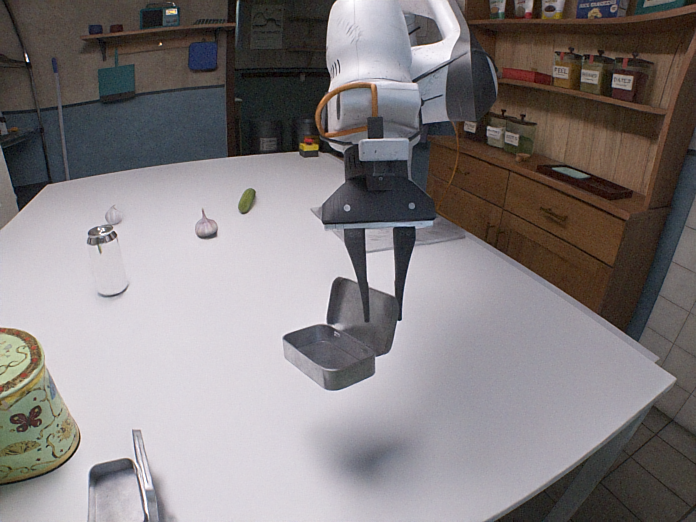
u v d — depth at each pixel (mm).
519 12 1519
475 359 578
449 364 568
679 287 1198
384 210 362
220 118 2540
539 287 781
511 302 726
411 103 297
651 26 1032
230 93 2482
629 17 1018
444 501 361
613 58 1276
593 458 622
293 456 413
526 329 647
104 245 631
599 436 422
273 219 1057
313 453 419
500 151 1728
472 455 417
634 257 1200
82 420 409
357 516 346
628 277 1239
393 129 347
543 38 1573
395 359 576
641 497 972
